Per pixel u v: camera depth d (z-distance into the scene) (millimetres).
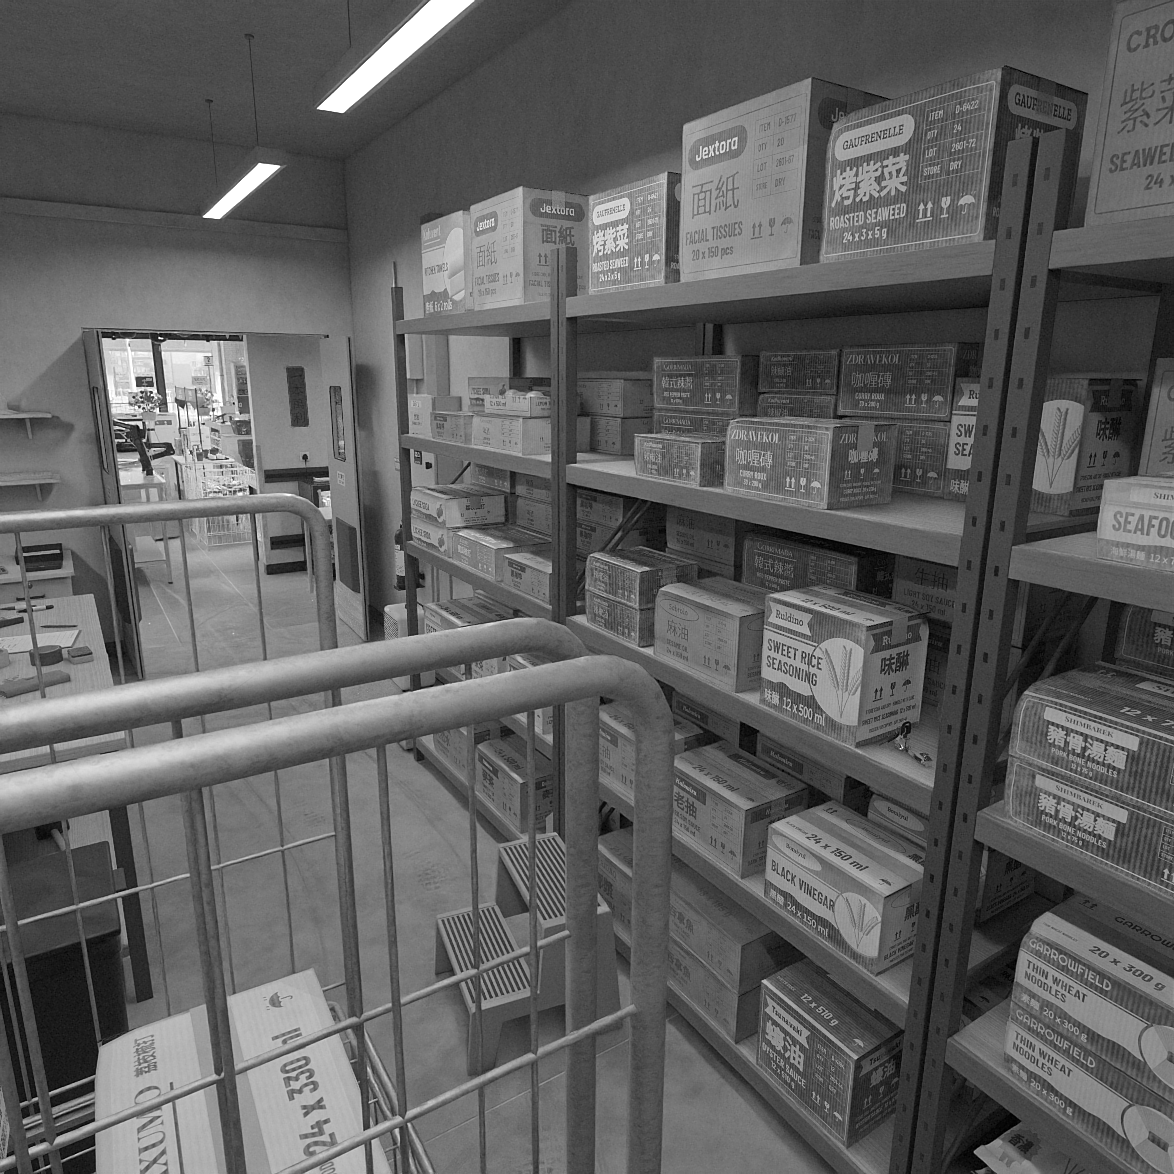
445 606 3692
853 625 1673
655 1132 573
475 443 3066
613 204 2225
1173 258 1140
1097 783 1297
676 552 2673
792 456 1750
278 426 7509
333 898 2991
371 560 6235
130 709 419
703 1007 2275
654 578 2312
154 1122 931
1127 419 1675
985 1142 2055
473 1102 2159
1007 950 1844
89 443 5192
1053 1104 1431
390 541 5813
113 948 1794
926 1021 1627
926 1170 1665
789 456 1757
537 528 3352
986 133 1351
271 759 375
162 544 9051
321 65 3906
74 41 3638
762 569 2286
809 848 1863
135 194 5056
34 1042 436
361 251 5574
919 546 1498
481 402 3637
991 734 1440
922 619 1752
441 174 4383
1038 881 2036
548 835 2670
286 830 3432
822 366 2098
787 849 1914
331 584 1150
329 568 1144
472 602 3761
